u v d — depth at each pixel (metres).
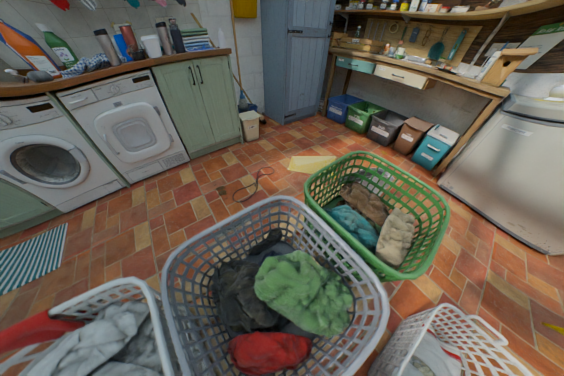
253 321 0.339
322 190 0.633
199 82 1.153
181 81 1.082
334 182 0.668
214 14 1.283
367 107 2.114
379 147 1.776
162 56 0.927
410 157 1.656
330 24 1.502
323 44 1.634
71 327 0.256
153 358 0.274
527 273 0.770
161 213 1.133
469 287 0.748
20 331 0.212
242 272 0.402
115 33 0.976
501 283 0.740
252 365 0.284
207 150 1.638
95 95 0.843
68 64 0.836
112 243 0.948
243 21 1.452
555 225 0.752
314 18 1.382
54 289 0.712
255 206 0.432
